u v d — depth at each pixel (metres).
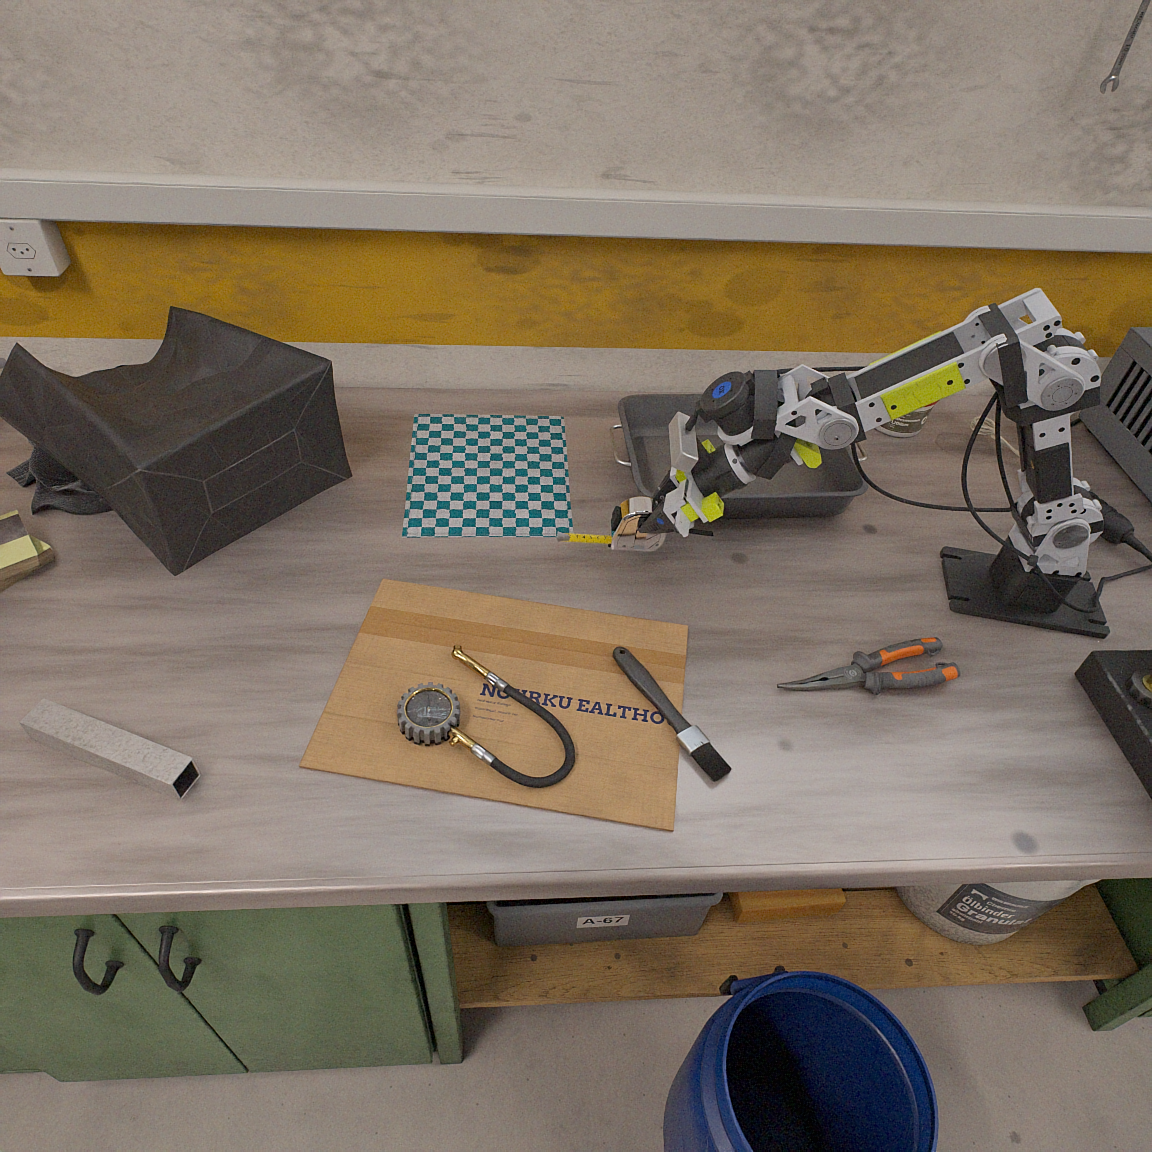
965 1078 1.504
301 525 1.184
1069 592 1.102
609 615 1.088
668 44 1.103
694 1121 1.085
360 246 1.275
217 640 1.028
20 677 0.972
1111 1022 1.529
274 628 1.046
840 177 1.242
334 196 1.181
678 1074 1.260
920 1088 1.057
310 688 0.984
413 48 1.089
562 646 1.046
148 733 0.928
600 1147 1.399
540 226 1.229
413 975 1.112
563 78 1.125
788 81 1.143
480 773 0.911
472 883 0.828
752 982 1.217
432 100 1.135
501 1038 1.508
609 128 1.174
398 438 1.343
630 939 1.490
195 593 1.081
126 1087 1.423
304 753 0.916
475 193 1.192
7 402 1.080
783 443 0.975
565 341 1.413
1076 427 1.476
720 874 0.848
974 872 0.873
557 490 1.270
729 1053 1.442
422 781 0.900
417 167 1.196
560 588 1.123
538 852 0.854
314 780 0.898
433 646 1.034
